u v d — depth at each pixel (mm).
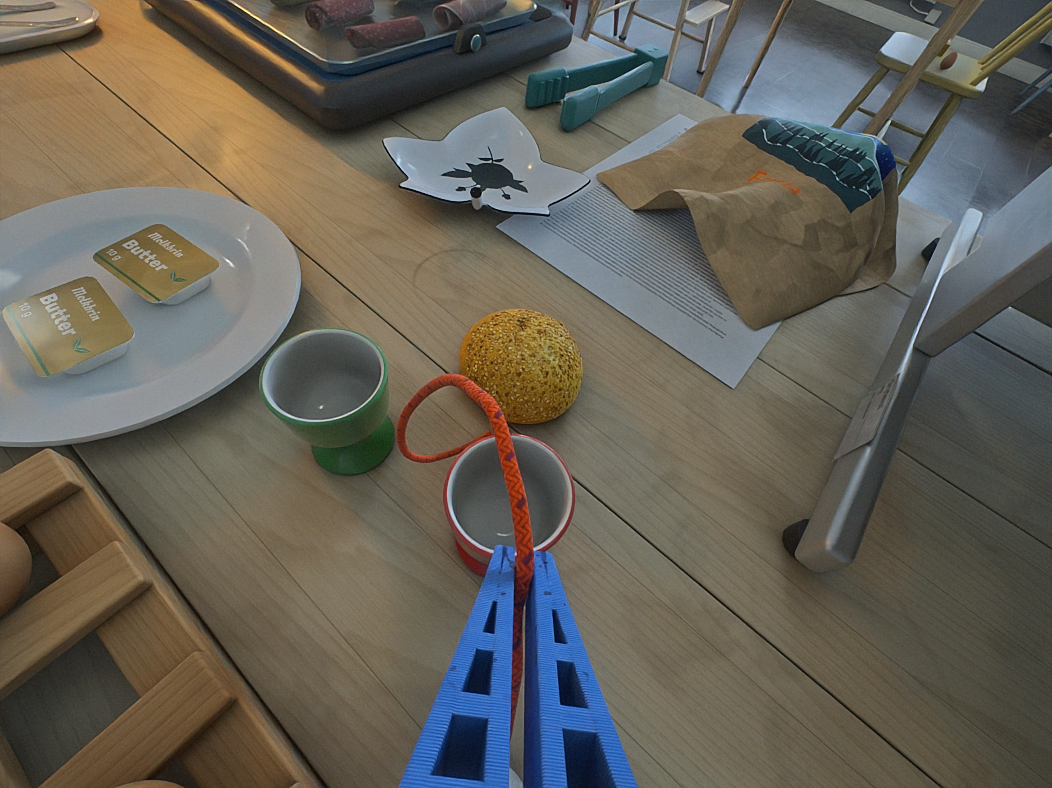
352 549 206
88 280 242
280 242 280
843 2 3454
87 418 206
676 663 197
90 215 275
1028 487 274
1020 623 227
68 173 314
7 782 137
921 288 330
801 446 269
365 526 212
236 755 147
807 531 218
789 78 2612
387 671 182
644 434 259
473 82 441
